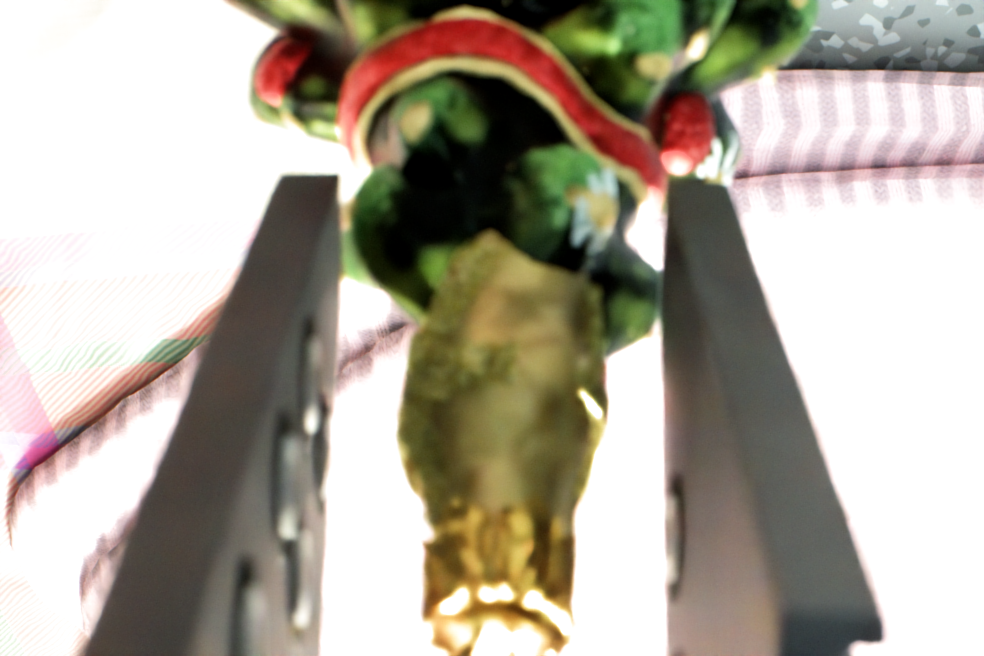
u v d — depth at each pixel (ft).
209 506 0.300
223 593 0.291
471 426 0.457
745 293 0.411
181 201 1.038
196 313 1.113
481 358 0.453
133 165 1.013
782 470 0.327
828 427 1.140
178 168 1.017
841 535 0.306
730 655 0.340
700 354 0.399
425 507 0.458
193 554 0.285
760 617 0.303
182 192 1.032
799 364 1.091
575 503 0.474
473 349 0.456
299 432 0.399
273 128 0.999
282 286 0.398
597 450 0.481
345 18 0.511
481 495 0.452
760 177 0.993
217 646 0.286
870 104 0.971
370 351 1.118
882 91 0.969
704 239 0.445
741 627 0.326
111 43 0.942
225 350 0.363
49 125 0.984
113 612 0.268
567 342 0.467
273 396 0.351
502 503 0.451
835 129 0.981
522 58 0.489
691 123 0.545
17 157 1.001
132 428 1.172
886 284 1.042
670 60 0.510
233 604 0.303
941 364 1.099
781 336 0.388
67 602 1.323
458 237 0.481
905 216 0.996
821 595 0.286
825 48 0.978
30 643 1.390
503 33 0.490
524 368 0.455
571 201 0.471
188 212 1.045
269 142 1.007
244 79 0.969
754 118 0.971
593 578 1.285
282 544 0.366
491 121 0.483
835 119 0.976
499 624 0.447
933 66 0.991
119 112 0.981
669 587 0.454
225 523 0.295
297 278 0.403
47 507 1.232
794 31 0.563
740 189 0.984
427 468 0.461
